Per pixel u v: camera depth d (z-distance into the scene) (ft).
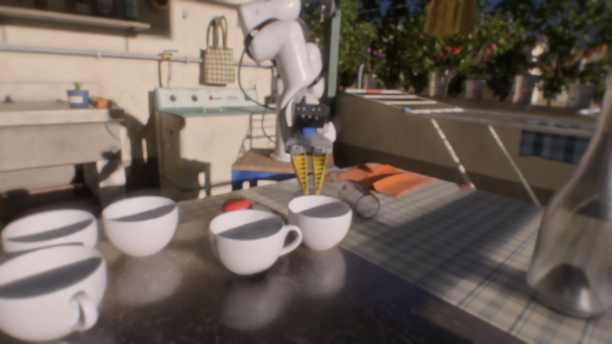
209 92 7.699
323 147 2.318
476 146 7.431
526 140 4.039
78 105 5.020
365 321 1.229
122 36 6.648
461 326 1.220
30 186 6.152
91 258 1.230
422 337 1.159
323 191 2.702
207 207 2.255
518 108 6.648
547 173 6.468
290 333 1.153
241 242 1.350
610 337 1.187
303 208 1.909
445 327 1.212
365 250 1.773
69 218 1.550
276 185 2.798
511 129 6.853
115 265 1.506
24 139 4.666
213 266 1.543
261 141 7.394
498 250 1.833
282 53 2.680
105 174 5.485
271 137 7.555
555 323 1.258
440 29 6.832
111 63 6.623
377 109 9.308
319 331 1.169
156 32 7.058
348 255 1.701
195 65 7.780
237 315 1.229
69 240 1.311
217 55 7.731
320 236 1.634
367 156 9.788
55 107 5.097
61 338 1.069
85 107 5.106
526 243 1.931
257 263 1.399
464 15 6.443
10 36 5.511
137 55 6.788
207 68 7.653
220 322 1.188
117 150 5.531
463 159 7.690
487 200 2.664
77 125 5.070
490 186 7.314
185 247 1.701
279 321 1.209
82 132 5.135
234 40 8.299
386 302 1.343
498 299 1.397
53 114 4.705
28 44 5.695
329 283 1.455
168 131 6.549
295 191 2.669
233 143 6.928
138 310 1.224
